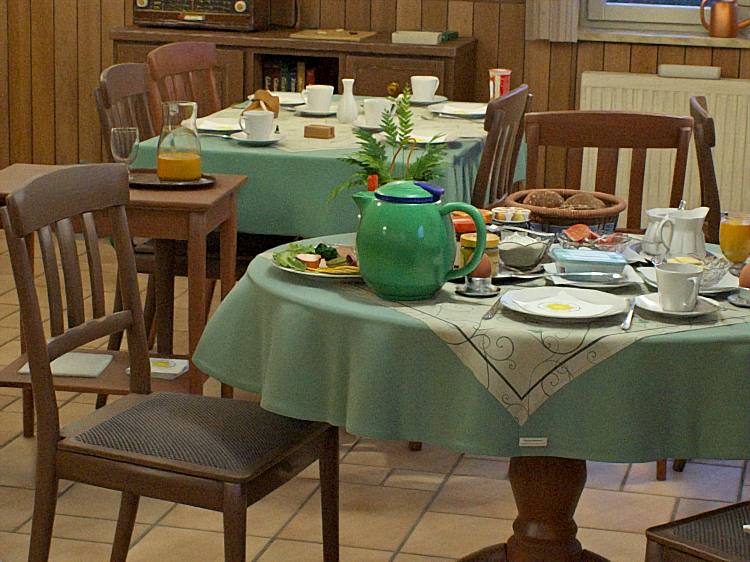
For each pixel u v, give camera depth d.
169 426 3.437
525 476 3.498
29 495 4.475
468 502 4.507
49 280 3.442
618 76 6.885
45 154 7.620
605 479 4.699
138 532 4.254
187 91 6.994
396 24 7.173
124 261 3.670
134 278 3.678
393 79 6.806
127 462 3.340
